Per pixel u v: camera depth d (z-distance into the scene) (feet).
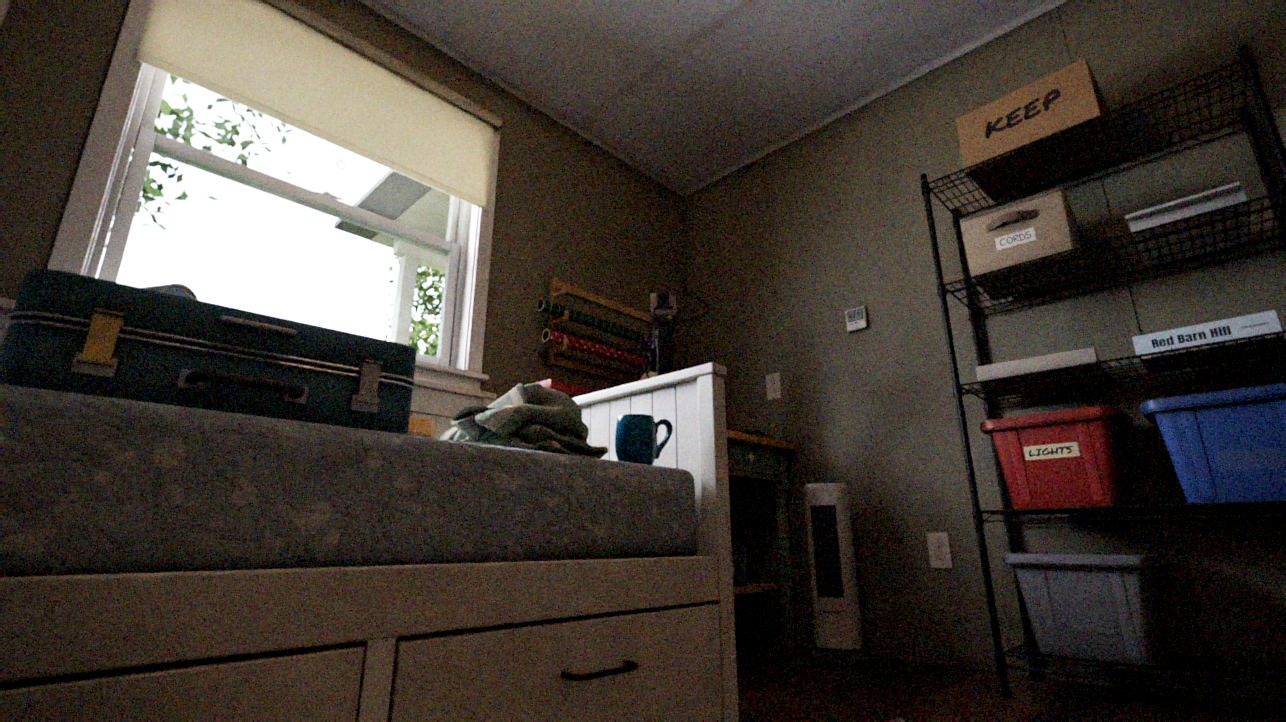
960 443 6.594
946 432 6.719
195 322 2.507
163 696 1.871
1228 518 5.023
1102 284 5.915
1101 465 4.949
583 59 7.705
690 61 7.742
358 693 2.264
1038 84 5.840
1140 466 5.488
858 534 7.178
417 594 2.502
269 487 2.283
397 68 6.691
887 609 6.773
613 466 3.610
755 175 9.497
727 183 9.892
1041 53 6.837
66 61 4.737
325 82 6.149
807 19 7.123
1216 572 5.007
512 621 2.790
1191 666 4.602
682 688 3.472
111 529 1.942
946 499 6.577
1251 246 5.267
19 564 1.785
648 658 3.333
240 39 5.633
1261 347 4.342
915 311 7.247
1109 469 4.919
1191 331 4.753
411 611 2.471
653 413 4.703
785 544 7.544
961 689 5.215
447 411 6.189
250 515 2.221
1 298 3.989
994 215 5.882
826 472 7.627
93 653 1.785
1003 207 5.837
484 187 7.343
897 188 7.743
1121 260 5.900
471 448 2.957
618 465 3.649
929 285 7.193
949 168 7.315
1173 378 5.452
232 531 2.173
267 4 5.883
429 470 2.756
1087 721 4.286
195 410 2.206
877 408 7.331
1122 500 4.901
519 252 7.649
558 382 6.460
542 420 3.730
